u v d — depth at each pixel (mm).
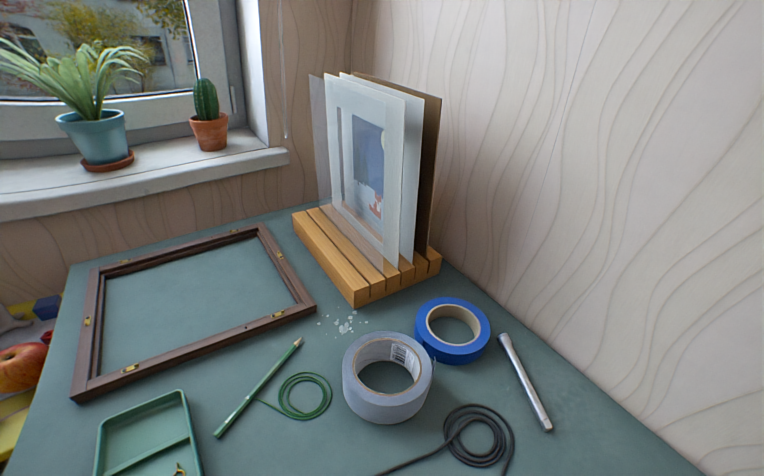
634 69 328
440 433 384
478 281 637
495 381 449
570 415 407
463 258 656
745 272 298
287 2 647
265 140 802
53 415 356
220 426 359
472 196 592
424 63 594
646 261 371
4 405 464
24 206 533
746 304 303
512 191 517
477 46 489
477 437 382
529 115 453
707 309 329
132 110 719
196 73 779
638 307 392
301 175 883
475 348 464
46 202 546
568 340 496
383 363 464
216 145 750
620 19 325
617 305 416
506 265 568
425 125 487
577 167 416
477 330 501
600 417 405
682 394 370
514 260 550
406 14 592
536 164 467
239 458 340
